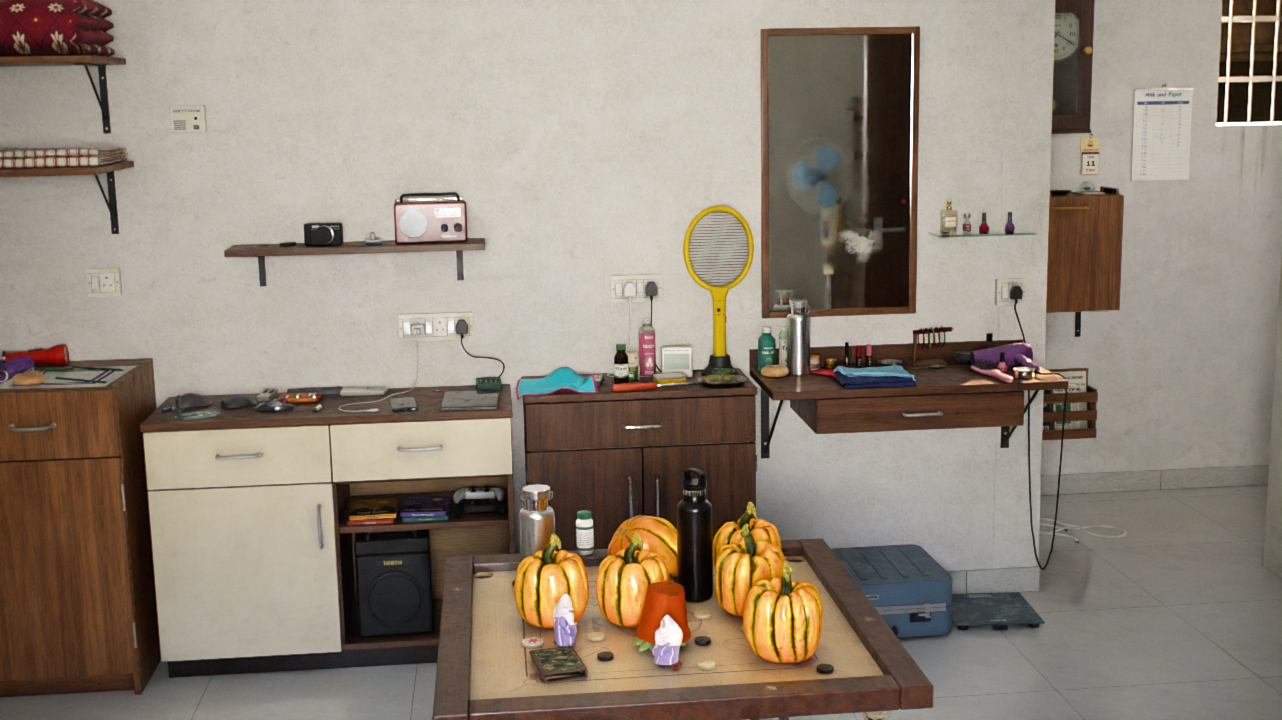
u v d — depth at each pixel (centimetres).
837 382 444.4
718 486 443.6
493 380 456.4
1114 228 567.1
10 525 407.1
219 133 440.8
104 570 412.1
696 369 468.9
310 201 447.0
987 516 488.1
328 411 426.0
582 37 447.2
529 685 262.3
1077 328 597.3
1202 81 585.6
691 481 301.5
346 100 443.0
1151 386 605.6
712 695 251.4
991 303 475.5
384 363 458.0
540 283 458.8
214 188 443.4
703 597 302.2
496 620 294.9
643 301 460.1
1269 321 606.2
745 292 466.3
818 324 470.6
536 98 448.9
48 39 397.9
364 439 421.2
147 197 441.7
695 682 262.3
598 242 458.5
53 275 442.8
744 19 451.5
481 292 457.4
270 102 440.8
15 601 410.9
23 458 404.3
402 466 423.7
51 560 410.0
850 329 472.0
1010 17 460.1
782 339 462.7
